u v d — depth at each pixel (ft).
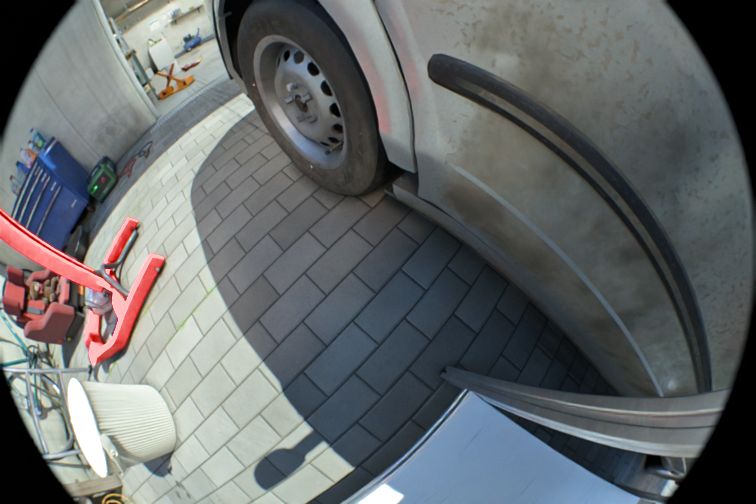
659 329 0.332
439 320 1.881
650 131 0.175
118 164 3.310
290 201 2.399
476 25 0.345
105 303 1.418
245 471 1.235
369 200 2.385
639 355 0.446
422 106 0.695
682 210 0.166
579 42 0.191
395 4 0.410
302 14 0.682
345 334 1.845
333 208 2.349
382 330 1.858
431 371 1.705
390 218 2.293
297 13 0.681
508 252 0.981
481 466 0.790
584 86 0.267
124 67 1.906
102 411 0.552
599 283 0.561
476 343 1.784
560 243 0.638
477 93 0.507
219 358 1.711
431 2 0.352
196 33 9.594
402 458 0.935
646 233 0.305
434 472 0.804
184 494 0.889
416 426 1.507
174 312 1.866
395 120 0.798
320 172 2.162
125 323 1.557
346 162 1.657
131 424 0.783
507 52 0.356
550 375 1.584
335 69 0.904
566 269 0.677
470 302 1.937
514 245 0.891
